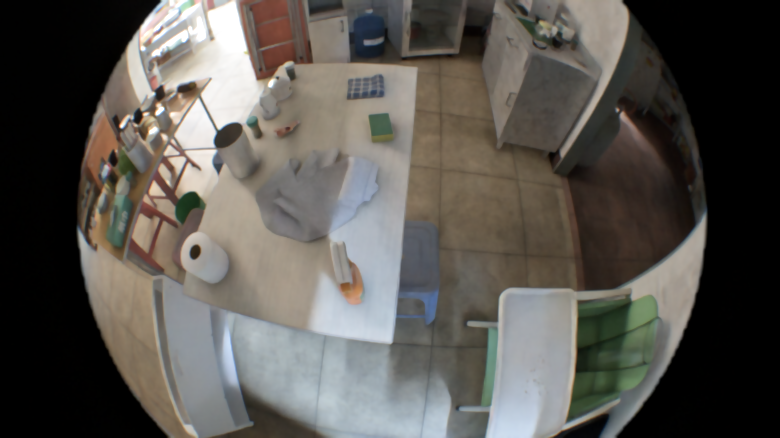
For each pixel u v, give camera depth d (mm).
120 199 671
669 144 2213
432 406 1109
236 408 964
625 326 594
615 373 546
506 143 1836
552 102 1338
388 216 749
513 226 1548
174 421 824
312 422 1045
